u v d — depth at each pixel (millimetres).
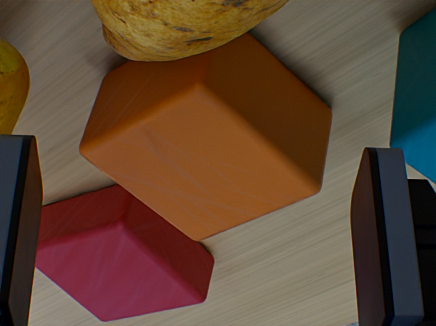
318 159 298
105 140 294
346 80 305
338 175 340
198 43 246
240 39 290
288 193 297
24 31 314
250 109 282
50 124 348
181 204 311
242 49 289
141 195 311
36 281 435
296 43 297
